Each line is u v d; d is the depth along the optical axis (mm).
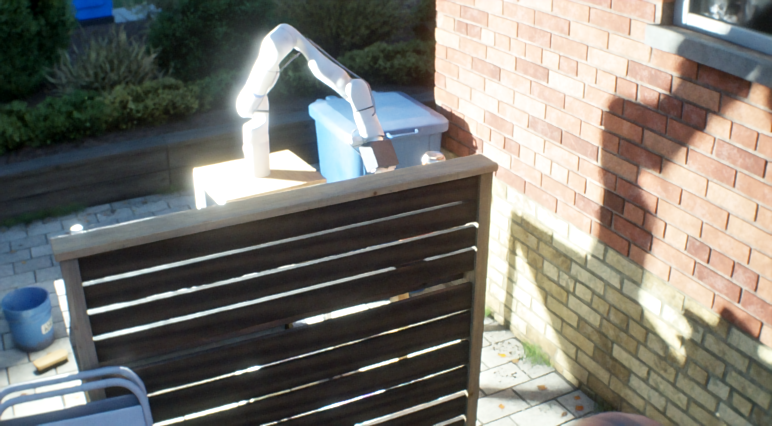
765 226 2382
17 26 6254
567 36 3096
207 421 2229
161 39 6434
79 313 1915
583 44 3013
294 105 6251
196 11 6470
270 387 2287
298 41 2716
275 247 2126
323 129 4002
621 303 3107
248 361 2219
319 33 6824
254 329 2261
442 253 2395
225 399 2230
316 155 5892
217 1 6489
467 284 2491
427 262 2381
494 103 3639
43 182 5002
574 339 3432
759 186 2375
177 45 6601
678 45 2532
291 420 2376
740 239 2498
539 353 3624
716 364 2678
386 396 2507
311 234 2177
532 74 3342
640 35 2725
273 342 2234
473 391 2665
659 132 2753
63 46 6712
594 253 3206
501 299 3907
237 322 2156
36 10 6461
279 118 5754
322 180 3144
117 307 1977
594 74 2993
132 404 2024
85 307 1917
